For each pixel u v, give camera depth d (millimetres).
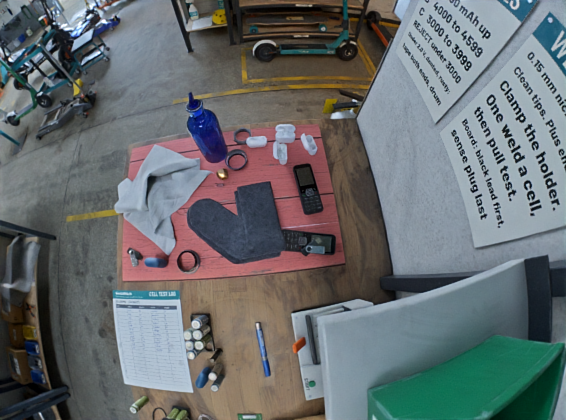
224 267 530
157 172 532
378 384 121
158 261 482
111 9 2622
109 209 1503
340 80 1846
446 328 130
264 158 609
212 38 2047
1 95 2210
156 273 523
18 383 791
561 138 103
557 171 116
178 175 565
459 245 297
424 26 261
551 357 52
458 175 285
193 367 461
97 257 1399
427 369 121
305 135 630
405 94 386
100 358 1184
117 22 2255
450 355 124
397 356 127
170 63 1939
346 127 642
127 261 529
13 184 1584
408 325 133
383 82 456
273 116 1715
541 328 104
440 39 240
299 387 450
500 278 139
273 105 1748
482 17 146
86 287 1332
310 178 580
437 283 302
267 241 510
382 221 564
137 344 469
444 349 126
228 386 449
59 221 1470
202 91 1802
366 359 127
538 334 106
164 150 617
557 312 108
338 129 639
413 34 297
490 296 135
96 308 1293
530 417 52
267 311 504
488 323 128
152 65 1945
